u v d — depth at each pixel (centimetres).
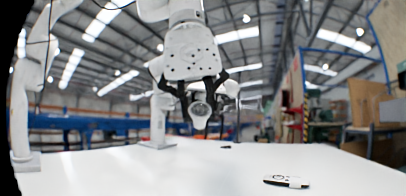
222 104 26.3
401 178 13.6
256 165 51.3
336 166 40.6
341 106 441.6
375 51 215.3
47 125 47.4
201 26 20.9
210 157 61.5
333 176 32.6
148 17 20.9
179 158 55.5
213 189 30.8
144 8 18.1
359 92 78.3
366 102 74.9
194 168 45.1
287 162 53.6
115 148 52.9
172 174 37.3
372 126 51.7
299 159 56.7
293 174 39.6
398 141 55.3
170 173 37.9
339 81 444.0
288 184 30.3
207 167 47.4
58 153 20.9
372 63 229.5
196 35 20.7
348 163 40.9
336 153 59.6
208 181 35.4
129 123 230.5
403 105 26.4
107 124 177.6
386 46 62.2
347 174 31.3
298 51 195.9
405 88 30.7
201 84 33.3
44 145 49.7
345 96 432.8
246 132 1036.7
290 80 280.5
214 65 21.5
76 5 11.7
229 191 30.1
